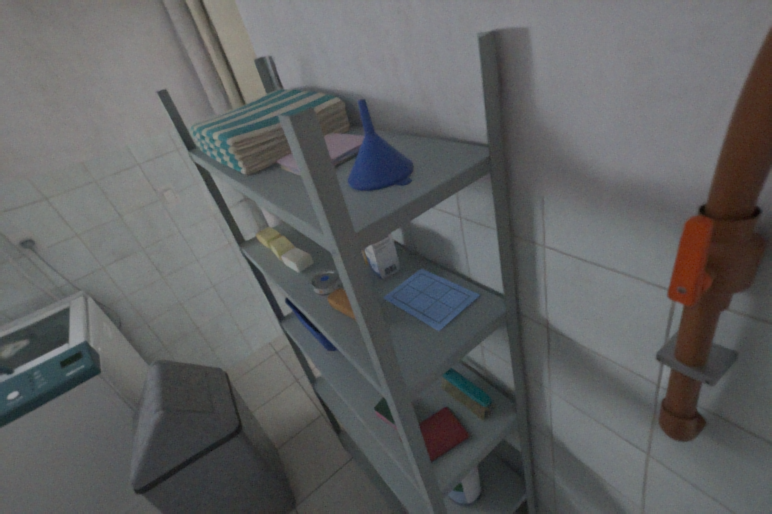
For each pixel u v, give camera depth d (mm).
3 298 1926
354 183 660
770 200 434
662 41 432
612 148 526
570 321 749
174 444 1405
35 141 1807
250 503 1688
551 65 536
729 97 416
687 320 500
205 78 2043
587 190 586
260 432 1875
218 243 2395
